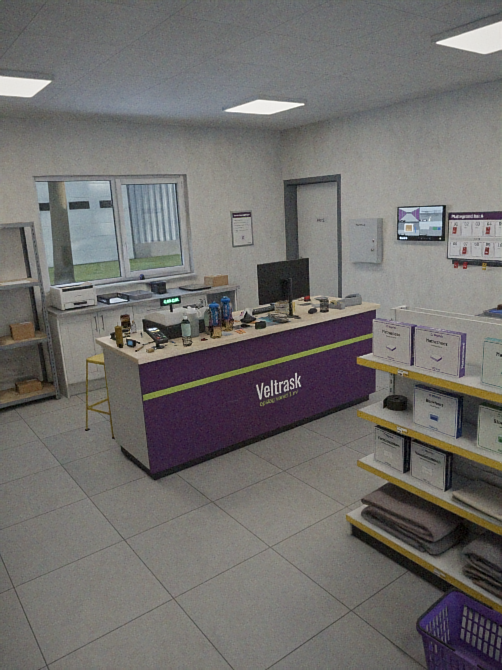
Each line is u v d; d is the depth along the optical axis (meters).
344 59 3.669
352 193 6.192
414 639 2.210
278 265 4.218
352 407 4.734
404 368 2.500
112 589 2.602
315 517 3.107
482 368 2.223
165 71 3.728
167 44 3.127
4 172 5.121
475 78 4.494
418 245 5.586
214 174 6.518
